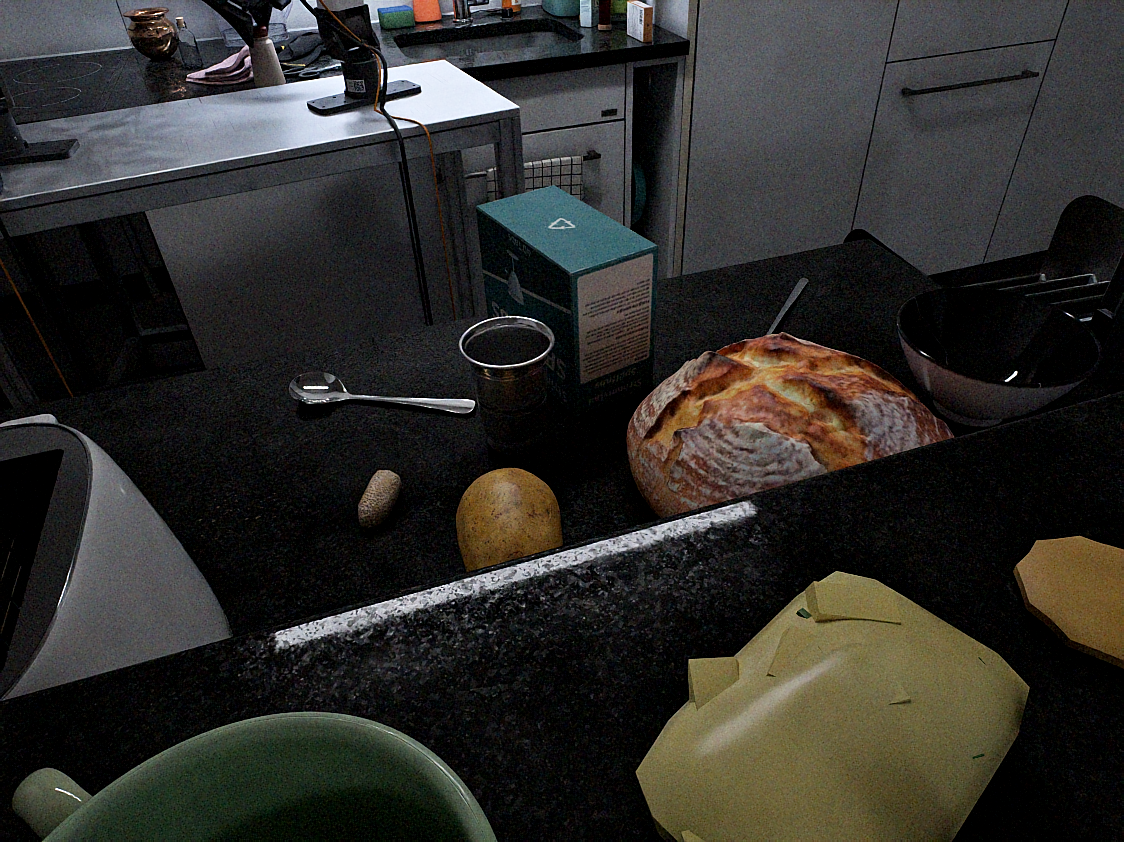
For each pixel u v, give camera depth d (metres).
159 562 0.403
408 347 0.780
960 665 0.207
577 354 0.639
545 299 0.646
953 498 0.303
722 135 1.964
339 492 0.614
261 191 1.684
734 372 0.537
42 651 0.297
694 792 0.183
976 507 0.299
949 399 0.615
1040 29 2.086
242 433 0.679
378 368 0.752
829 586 0.227
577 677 0.247
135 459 0.656
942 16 1.969
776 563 0.281
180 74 1.702
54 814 0.146
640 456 0.564
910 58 2.009
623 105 1.834
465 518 0.506
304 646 0.260
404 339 0.792
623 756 0.225
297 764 0.157
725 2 1.771
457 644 0.258
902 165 2.201
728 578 0.276
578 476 0.618
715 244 2.151
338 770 0.158
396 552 0.561
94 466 0.383
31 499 0.408
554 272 0.614
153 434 0.682
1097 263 1.389
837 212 2.223
